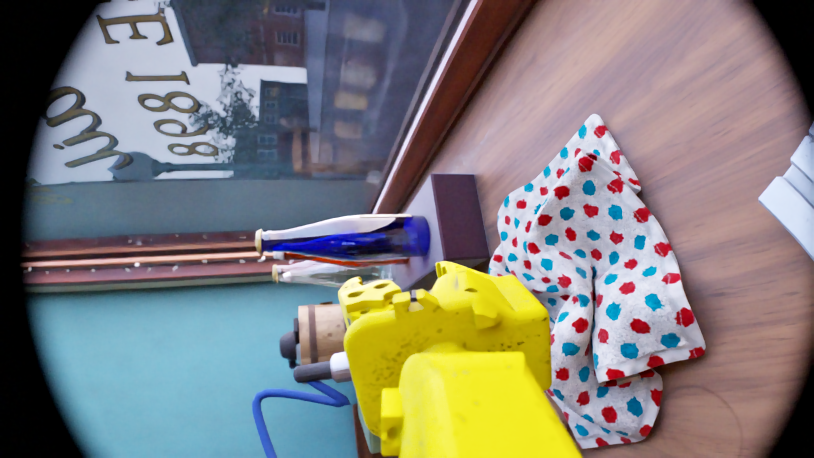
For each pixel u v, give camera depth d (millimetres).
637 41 246
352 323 106
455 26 418
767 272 174
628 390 258
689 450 217
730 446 188
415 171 717
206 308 1250
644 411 244
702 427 209
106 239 1067
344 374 127
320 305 1041
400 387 89
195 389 1162
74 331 1077
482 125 485
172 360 1165
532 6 361
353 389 1326
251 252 1169
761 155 174
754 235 181
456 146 570
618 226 265
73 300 1104
